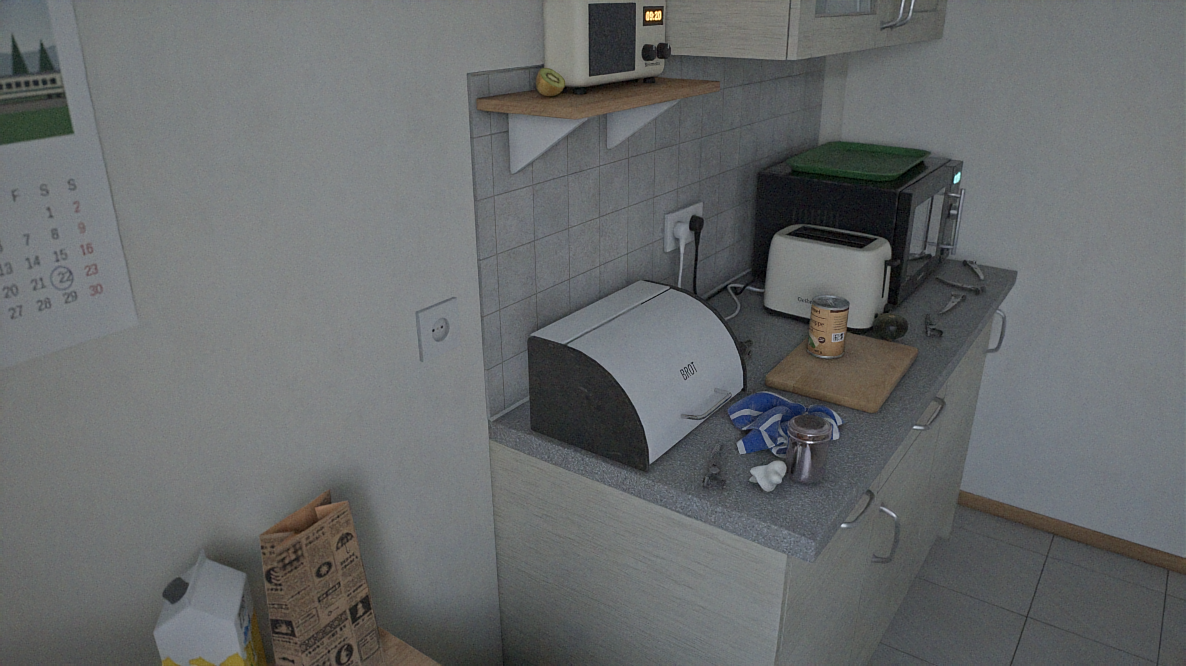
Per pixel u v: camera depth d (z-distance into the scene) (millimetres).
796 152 2357
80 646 954
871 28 1718
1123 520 2500
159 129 902
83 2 808
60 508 902
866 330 1840
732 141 2016
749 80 2018
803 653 1406
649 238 1797
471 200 1335
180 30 895
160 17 874
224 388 1043
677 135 1797
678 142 1807
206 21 917
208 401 1028
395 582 1389
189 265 968
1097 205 2281
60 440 887
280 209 1052
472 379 1436
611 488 1359
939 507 2294
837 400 1530
